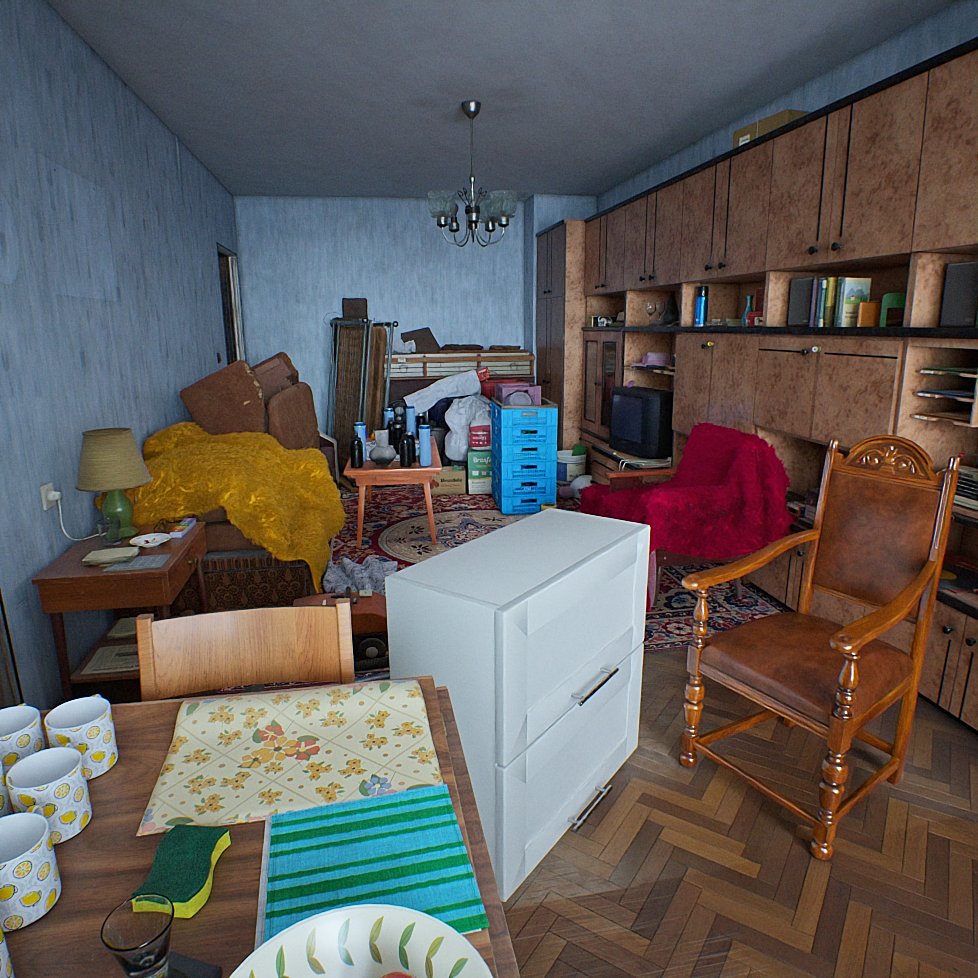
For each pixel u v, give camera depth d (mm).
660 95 3599
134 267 3343
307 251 6420
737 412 3447
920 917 1487
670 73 3276
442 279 6717
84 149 2743
